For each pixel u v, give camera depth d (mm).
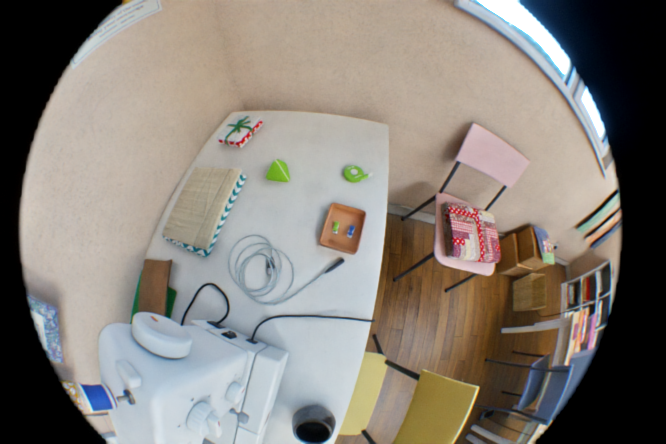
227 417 183
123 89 167
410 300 1025
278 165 432
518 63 159
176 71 298
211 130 575
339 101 627
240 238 412
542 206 607
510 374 645
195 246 376
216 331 266
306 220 427
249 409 196
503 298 954
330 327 335
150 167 363
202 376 120
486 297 979
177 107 377
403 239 1184
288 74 545
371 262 386
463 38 224
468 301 986
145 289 343
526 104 269
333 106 655
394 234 1200
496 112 394
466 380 742
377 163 494
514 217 834
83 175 149
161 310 326
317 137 540
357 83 535
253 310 348
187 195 428
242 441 159
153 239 414
